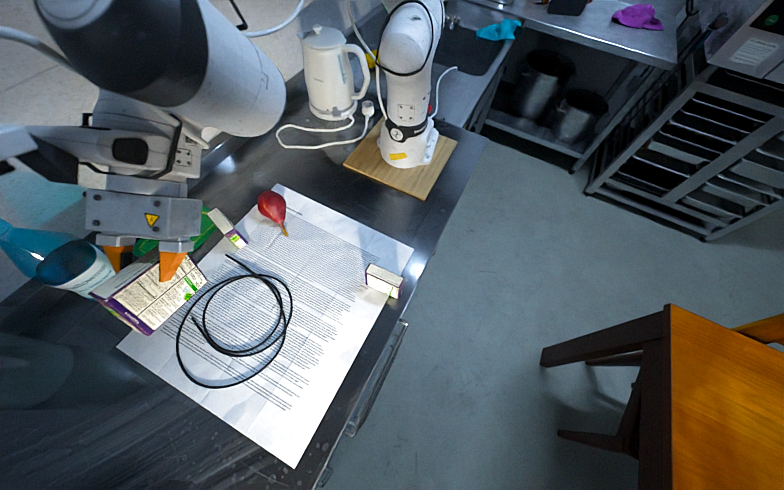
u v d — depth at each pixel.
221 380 0.553
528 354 1.469
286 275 0.670
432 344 1.458
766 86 1.322
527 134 2.063
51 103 0.503
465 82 1.182
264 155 0.856
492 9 1.573
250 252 0.693
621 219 1.969
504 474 1.213
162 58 0.186
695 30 1.598
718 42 1.213
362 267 0.695
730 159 1.494
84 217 0.616
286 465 0.497
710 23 1.242
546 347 1.452
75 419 0.507
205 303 0.624
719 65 1.223
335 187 0.815
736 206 1.739
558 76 1.862
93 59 0.179
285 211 0.730
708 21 1.372
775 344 1.595
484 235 1.818
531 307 1.598
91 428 0.503
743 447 0.659
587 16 1.597
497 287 1.644
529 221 1.901
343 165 0.859
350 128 0.944
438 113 1.066
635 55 1.449
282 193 0.789
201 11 0.203
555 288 1.668
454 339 1.479
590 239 1.864
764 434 0.676
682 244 1.900
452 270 1.677
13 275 0.553
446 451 1.238
